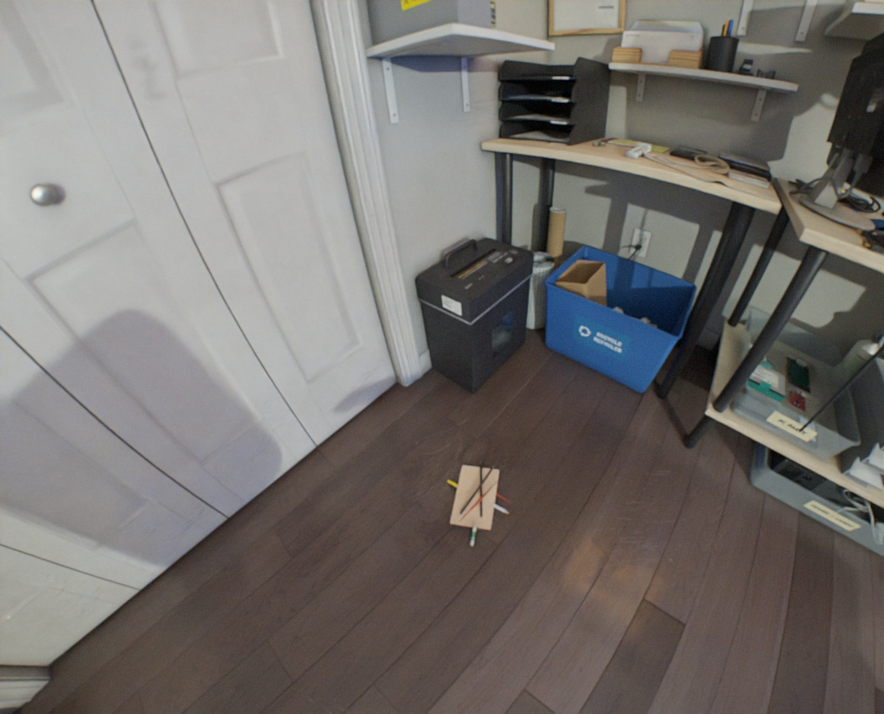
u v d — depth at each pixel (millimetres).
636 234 1171
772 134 652
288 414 863
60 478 419
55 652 444
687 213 984
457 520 806
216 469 730
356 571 720
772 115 625
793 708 347
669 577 620
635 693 452
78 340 401
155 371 536
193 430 648
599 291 1179
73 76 258
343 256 801
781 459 717
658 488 801
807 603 479
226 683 493
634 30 731
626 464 874
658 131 895
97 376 442
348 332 925
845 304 705
